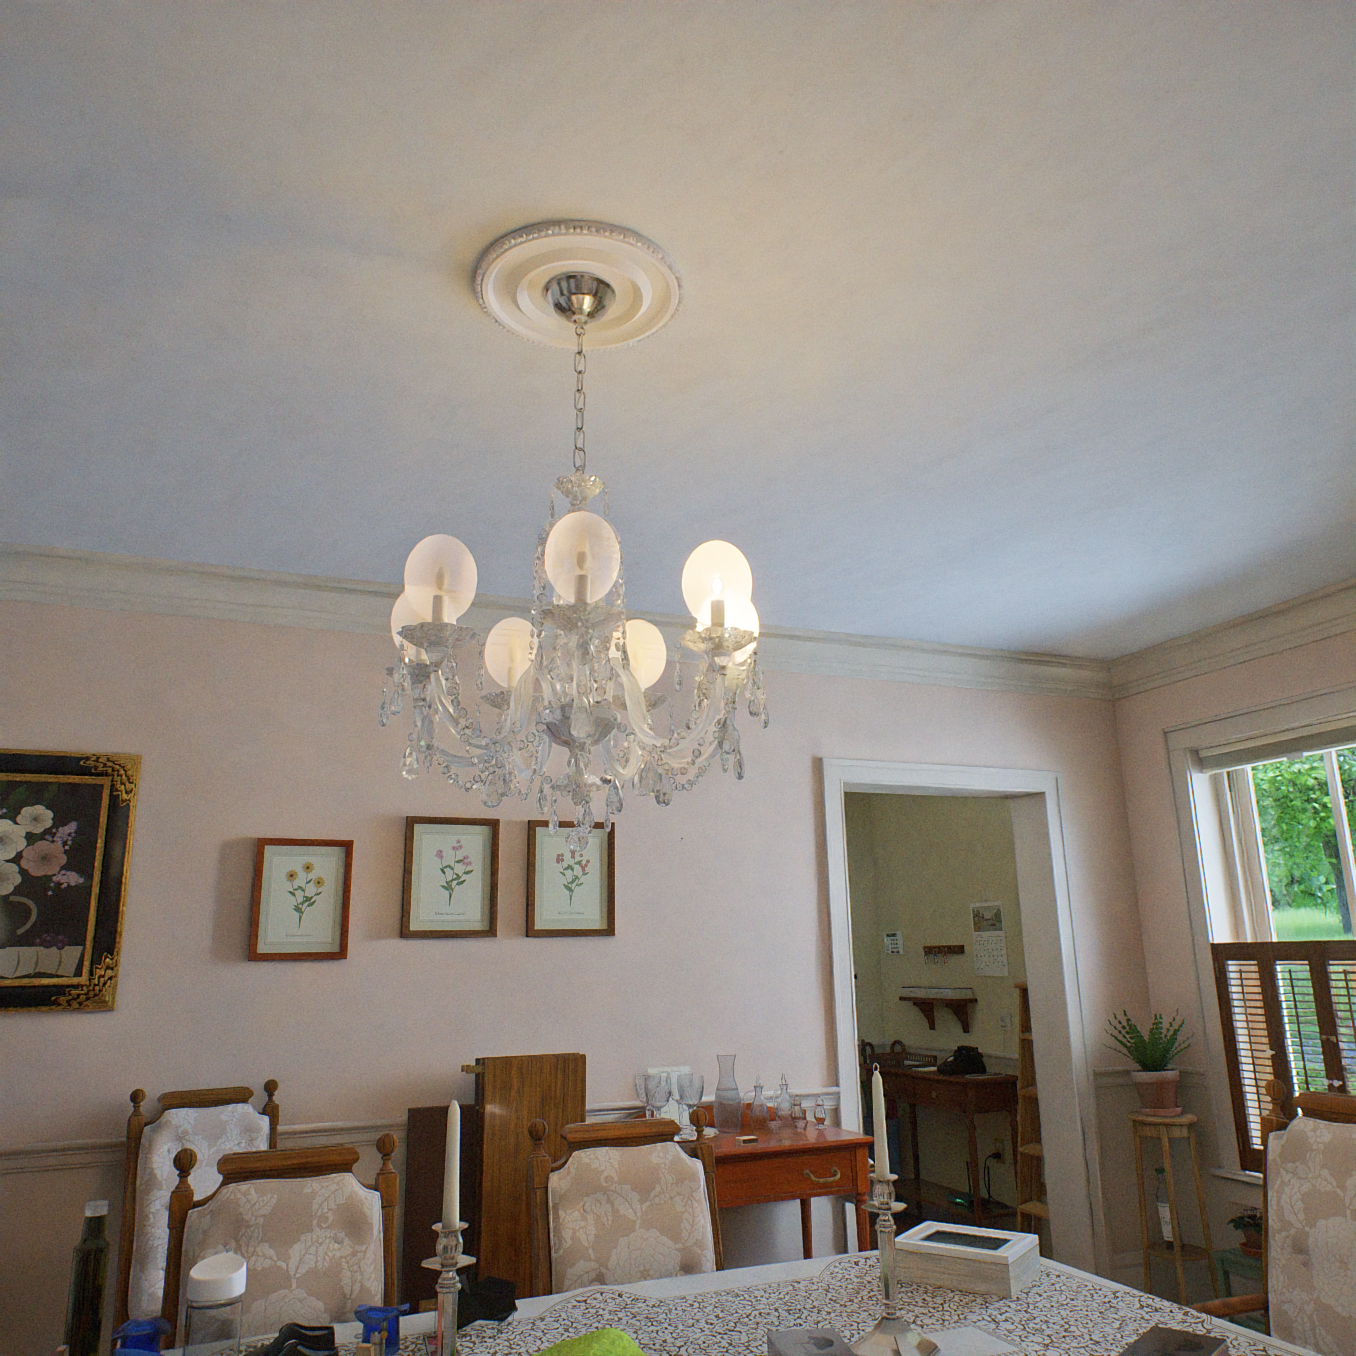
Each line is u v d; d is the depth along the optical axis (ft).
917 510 9.980
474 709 11.979
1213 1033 13.533
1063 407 8.131
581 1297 6.336
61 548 10.494
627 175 5.634
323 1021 10.655
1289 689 12.990
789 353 7.332
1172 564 11.510
